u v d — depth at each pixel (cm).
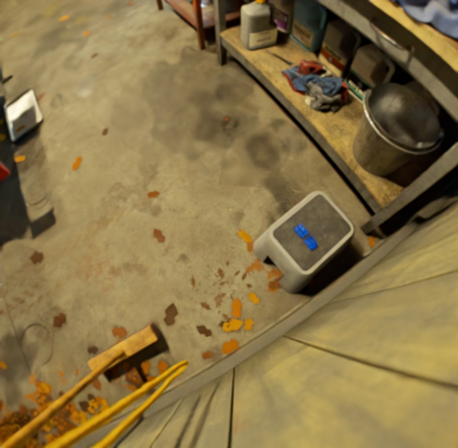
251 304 114.0
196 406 60.5
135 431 66.6
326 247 98.3
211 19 151.7
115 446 58.5
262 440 25.9
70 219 127.2
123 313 113.2
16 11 206.3
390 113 98.3
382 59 94.0
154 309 113.7
